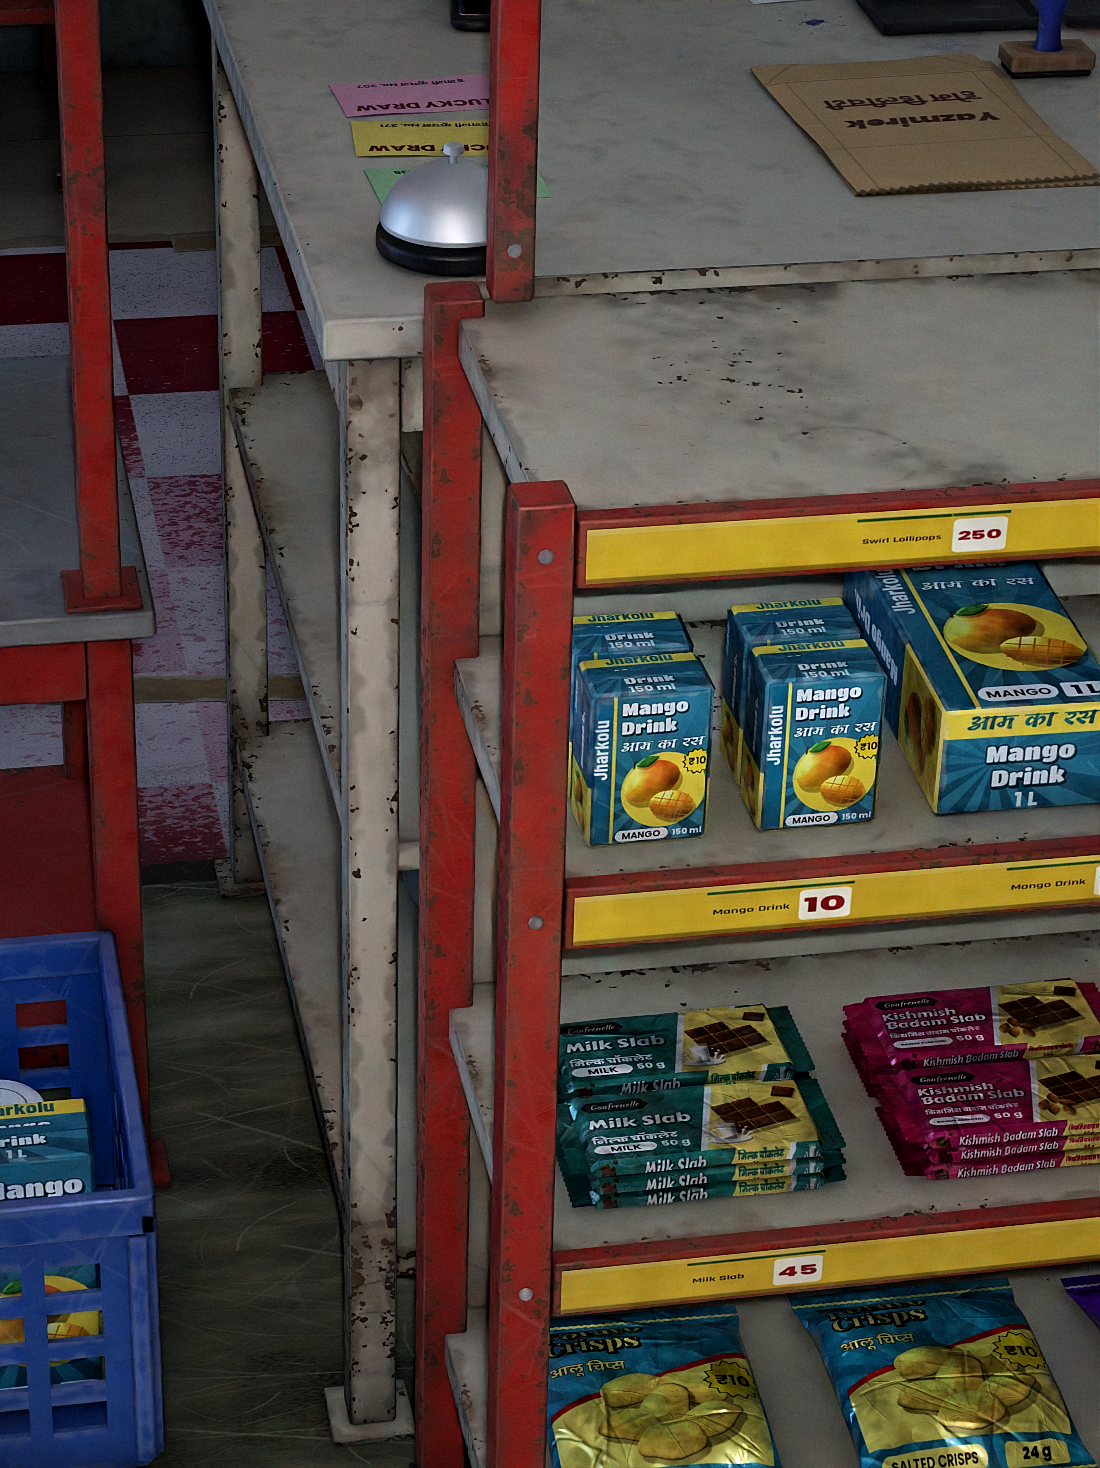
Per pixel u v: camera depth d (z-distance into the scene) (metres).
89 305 2.155
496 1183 1.806
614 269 1.929
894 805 1.788
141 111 4.389
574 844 1.747
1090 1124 1.892
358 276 1.910
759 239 1.973
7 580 2.281
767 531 1.631
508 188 1.772
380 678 1.987
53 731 3.033
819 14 2.323
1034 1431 2.041
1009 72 2.225
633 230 1.980
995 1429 2.037
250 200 2.533
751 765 1.761
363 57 2.225
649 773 1.727
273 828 2.635
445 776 1.947
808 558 1.642
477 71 2.207
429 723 1.930
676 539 1.623
